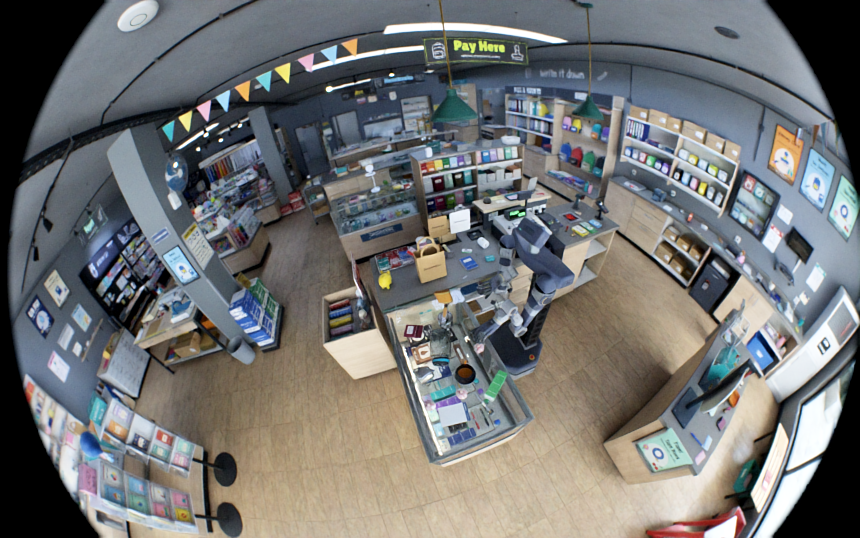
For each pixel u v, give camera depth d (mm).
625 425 1342
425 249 1763
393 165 4362
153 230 1222
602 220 2224
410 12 1218
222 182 4528
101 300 1383
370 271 3421
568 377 1930
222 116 2710
